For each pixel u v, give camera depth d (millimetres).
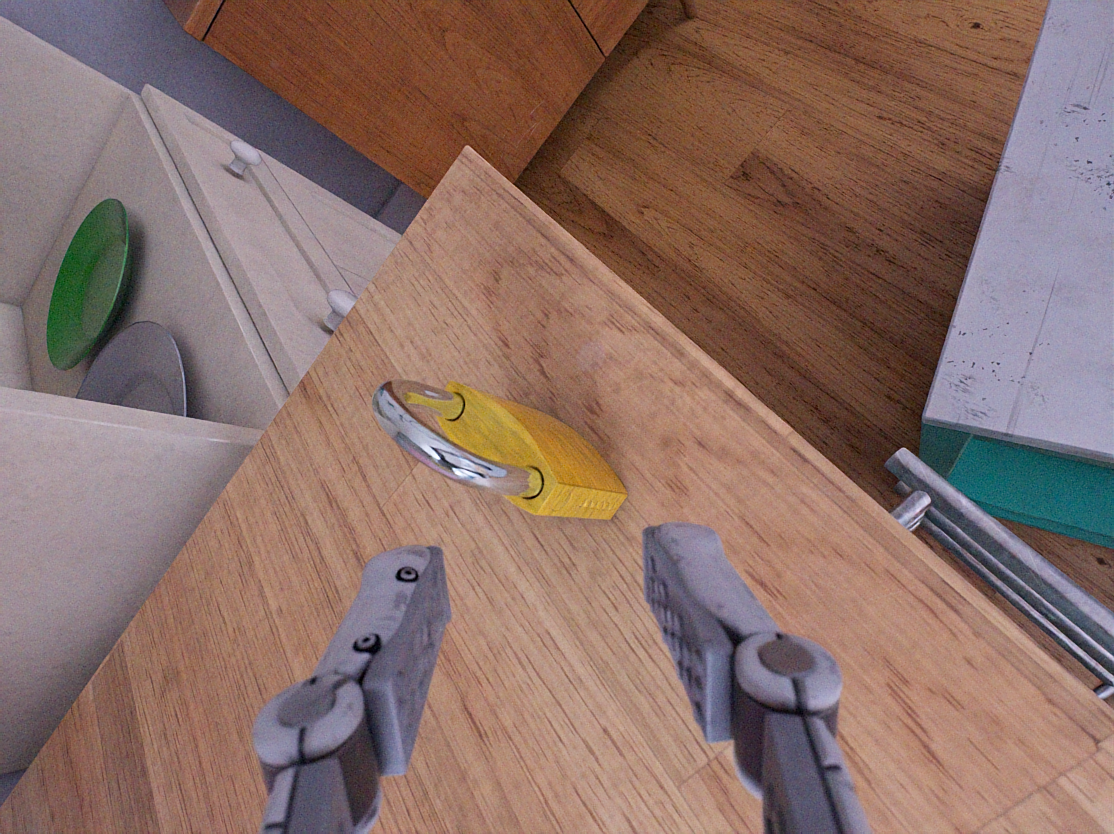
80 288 664
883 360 956
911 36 1026
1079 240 269
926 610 129
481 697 189
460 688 195
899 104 1016
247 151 691
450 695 196
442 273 238
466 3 957
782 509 150
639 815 155
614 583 171
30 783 360
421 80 1000
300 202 796
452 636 201
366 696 69
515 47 1056
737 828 142
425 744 198
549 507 143
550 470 141
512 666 185
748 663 66
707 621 76
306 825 51
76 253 667
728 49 1225
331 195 959
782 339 1052
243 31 814
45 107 687
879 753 129
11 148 694
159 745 288
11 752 430
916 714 127
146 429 311
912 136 995
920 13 1025
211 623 283
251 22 813
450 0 940
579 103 1428
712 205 1179
